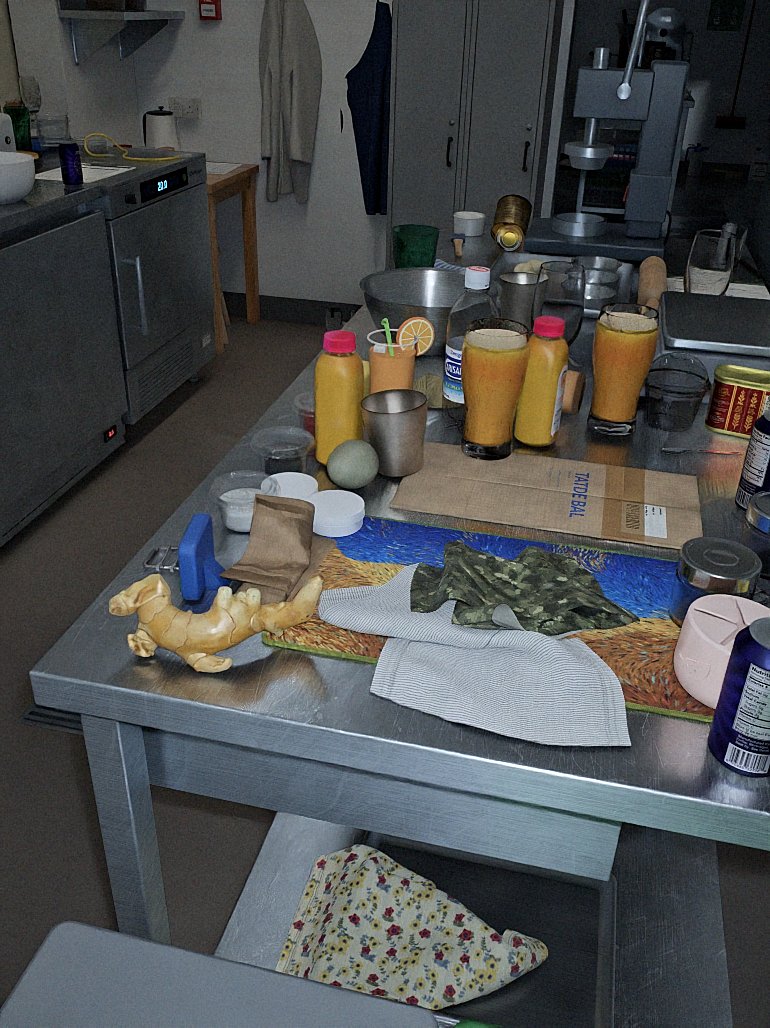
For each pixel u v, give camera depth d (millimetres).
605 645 849
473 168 3592
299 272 4442
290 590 889
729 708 696
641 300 1758
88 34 3649
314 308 4507
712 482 1154
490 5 3310
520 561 952
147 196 3035
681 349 1330
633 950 1356
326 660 824
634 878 1468
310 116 4021
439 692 773
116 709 796
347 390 1097
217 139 4228
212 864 1710
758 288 1962
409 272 1624
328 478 1135
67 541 2696
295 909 1402
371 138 3928
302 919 1381
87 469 2986
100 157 3260
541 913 1380
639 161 2071
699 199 7801
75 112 3763
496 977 1252
